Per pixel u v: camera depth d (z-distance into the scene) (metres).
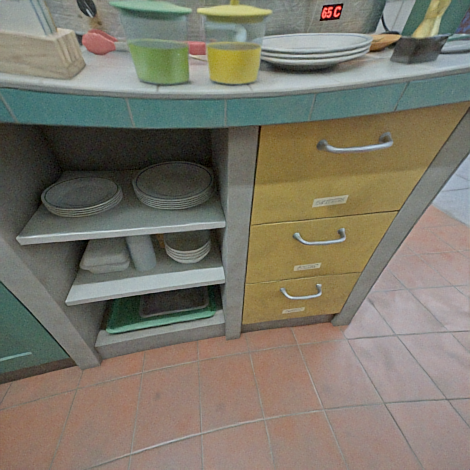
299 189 0.595
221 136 0.580
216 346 1.015
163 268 0.842
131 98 0.396
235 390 0.908
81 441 0.827
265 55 0.509
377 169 0.597
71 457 0.805
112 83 0.412
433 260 1.401
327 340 1.048
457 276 1.326
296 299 0.832
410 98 0.472
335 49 0.465
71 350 0.868
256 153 0.531
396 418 0.883
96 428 0.845
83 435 0.836
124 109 0.403
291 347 1.020
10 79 0.380
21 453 0.821
